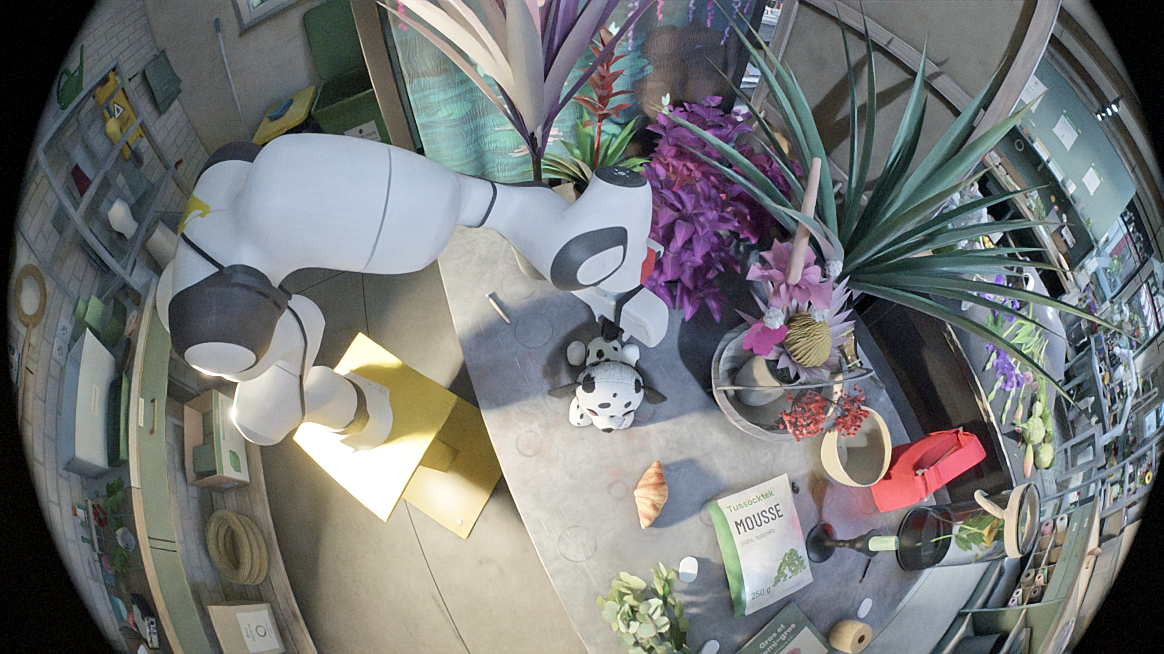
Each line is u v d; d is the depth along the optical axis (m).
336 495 1.113
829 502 0.658
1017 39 0.164
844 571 0.570
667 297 0.777
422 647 0.863
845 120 0.704
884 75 0.532
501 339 0.813
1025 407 0.517
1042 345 0.637
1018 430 0.470
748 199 0.861
